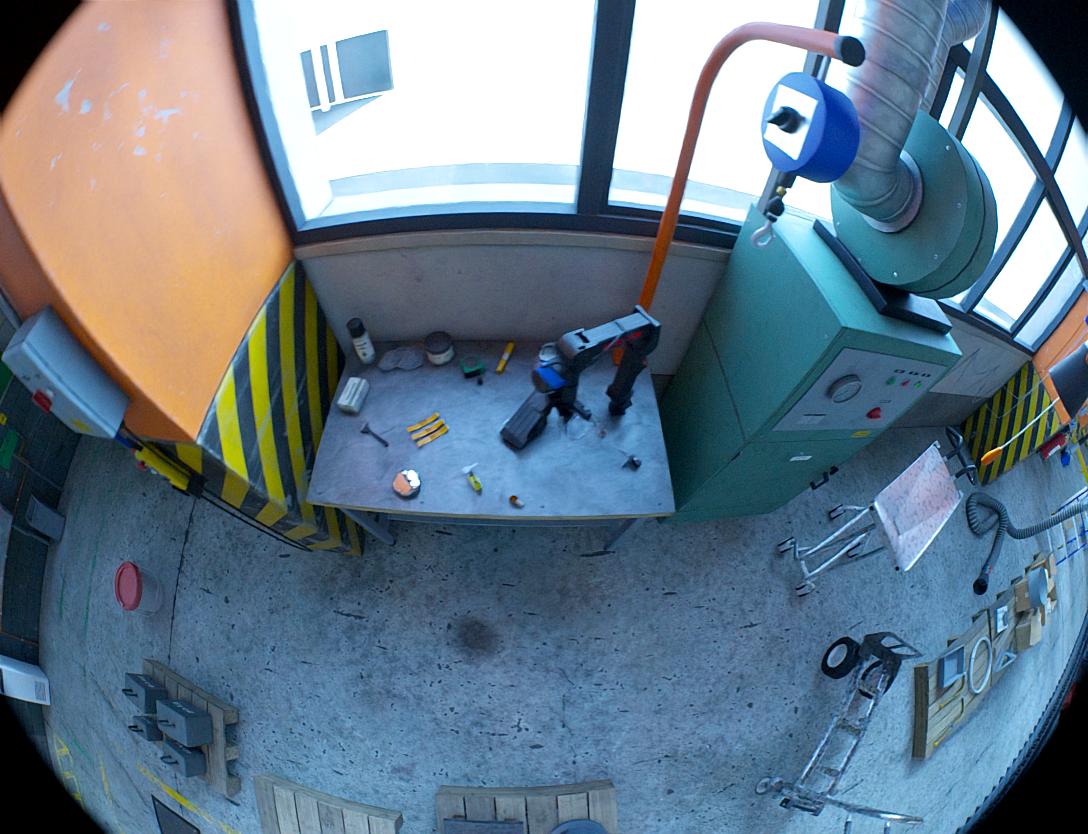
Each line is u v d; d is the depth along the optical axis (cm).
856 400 84.9
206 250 64.5
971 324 117.2
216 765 75.5
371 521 148.4
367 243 107.4
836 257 79.9
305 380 124.2
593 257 119.6
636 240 109.3
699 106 64.3
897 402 85.9
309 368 126.8
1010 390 156.8
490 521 169.6
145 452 63.5
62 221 19.5
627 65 65.9
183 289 59.1
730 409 115.4
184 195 51.2
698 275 123.5
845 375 75.3
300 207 99.6
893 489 102.5
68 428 165.2
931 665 105.2
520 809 94.4
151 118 31.1
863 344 65.8
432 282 127.5
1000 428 170.4
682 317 141.6
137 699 69.1
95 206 26.6
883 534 94.2
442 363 139.8
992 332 117.2
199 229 59.9
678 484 157.8
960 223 36.0
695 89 61.3
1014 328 111.0
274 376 103.8
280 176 83.9
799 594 158.0
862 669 109.9
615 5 50.5
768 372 93.1
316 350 131.4
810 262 75.2
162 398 55.6
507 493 113.6
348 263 117.1
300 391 120.9
